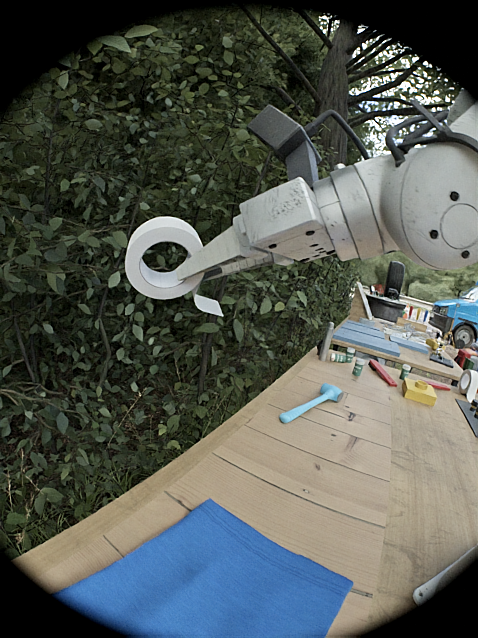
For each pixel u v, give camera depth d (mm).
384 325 1732
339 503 253
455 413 494
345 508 244
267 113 164
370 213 141
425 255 108
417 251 110
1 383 719
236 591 136
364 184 137
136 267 235
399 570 150
